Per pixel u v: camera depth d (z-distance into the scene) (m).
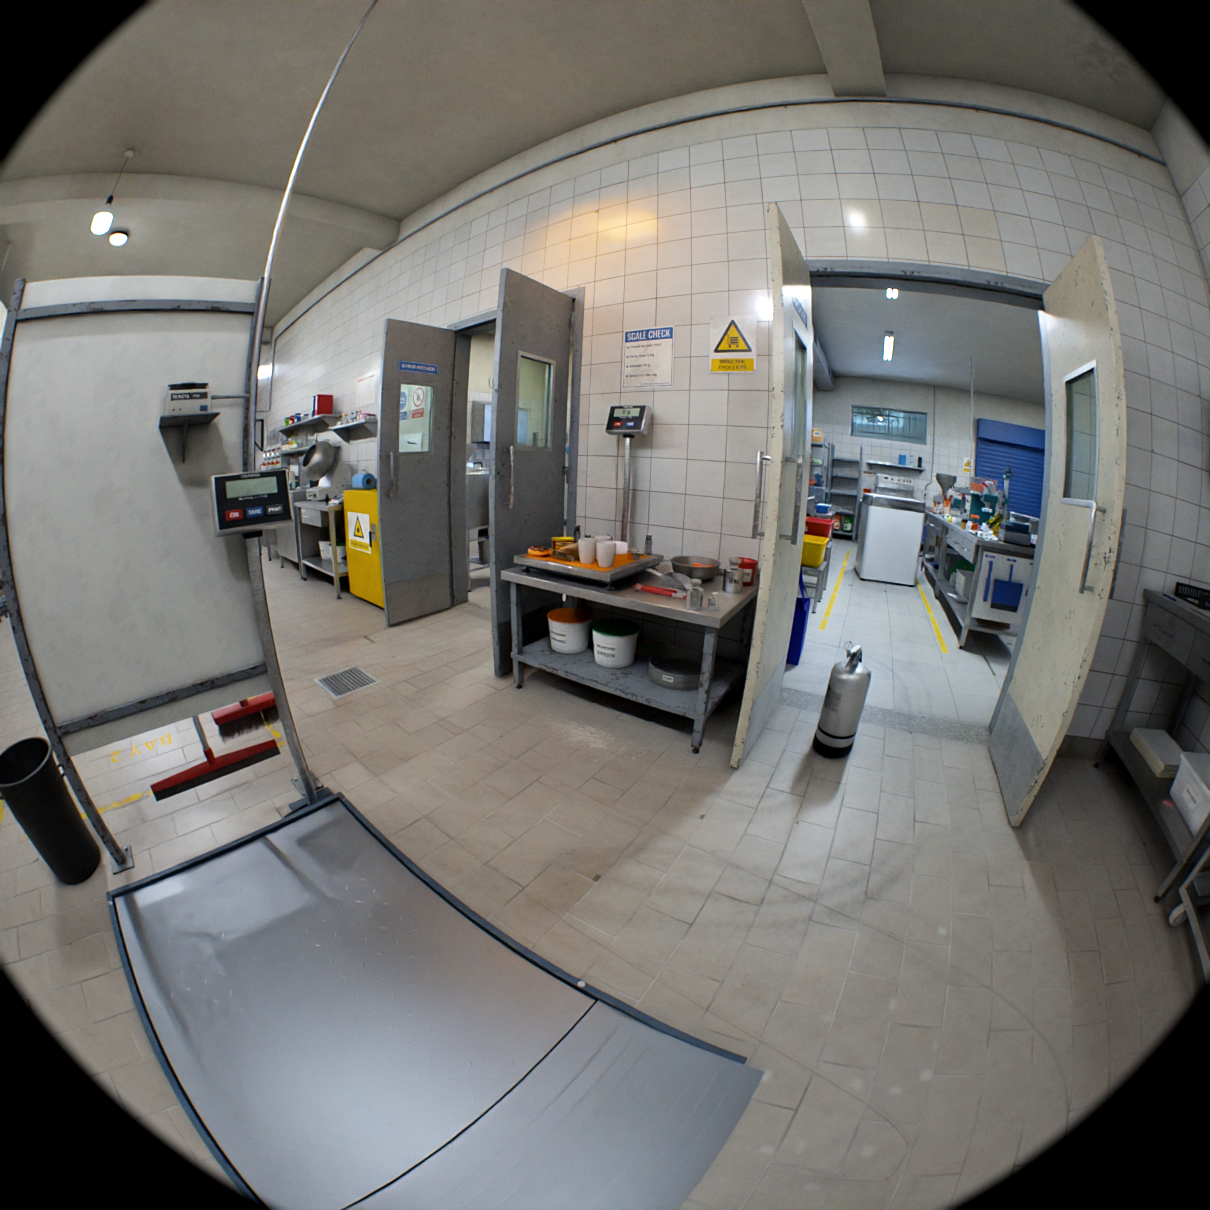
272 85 0.947
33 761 0.438
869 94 1.136
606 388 2.366
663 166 1.884
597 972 0.780
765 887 1.038
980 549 2.538
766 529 1.427
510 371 2.060
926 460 6.995
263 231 2.602
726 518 2.145
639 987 0.736
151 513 0.784
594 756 1.720
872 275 1.542
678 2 0.886
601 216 2.158
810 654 2.746
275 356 5.299
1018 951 0.529
